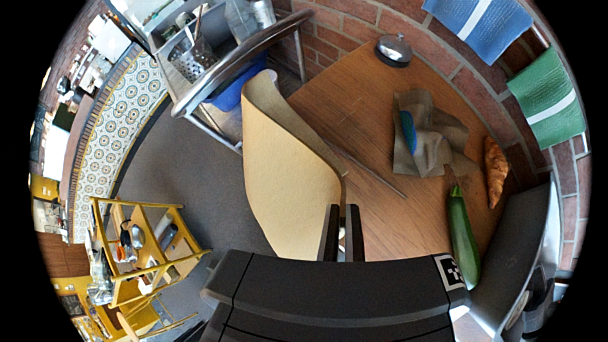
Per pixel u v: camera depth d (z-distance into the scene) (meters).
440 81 0.270
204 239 1.117
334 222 0.095
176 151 1.284
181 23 0.387
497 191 0.185
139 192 1.245
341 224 0.111
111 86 0.615
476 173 0.228
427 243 0.215
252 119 0.167
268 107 0.249
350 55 0.290
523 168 0.176
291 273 0.051
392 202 0.233
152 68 0.932
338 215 0.104
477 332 0.133
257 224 1.120
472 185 0.225
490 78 0.163
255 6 0.305
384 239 0.224
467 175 0.229
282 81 0.726
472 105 0.252
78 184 0.557
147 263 0.571
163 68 0.430
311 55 0.612
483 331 0.126
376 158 0.247
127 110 0.950
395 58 0.257
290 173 0.160
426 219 0.223
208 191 1.188
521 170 0.184
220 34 0.377
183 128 1.326
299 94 0.276
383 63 0.282
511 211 0.173
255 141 0.176
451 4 0.094
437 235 0.216
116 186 1.228
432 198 0.229
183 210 1.172
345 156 0.248
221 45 0.410
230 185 1.185
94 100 0.476
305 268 0.053
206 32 0.332
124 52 0.527
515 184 0.208
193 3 0.382
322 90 0.275
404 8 0.202
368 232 0.227
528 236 0.094
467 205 0.219
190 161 1.250
